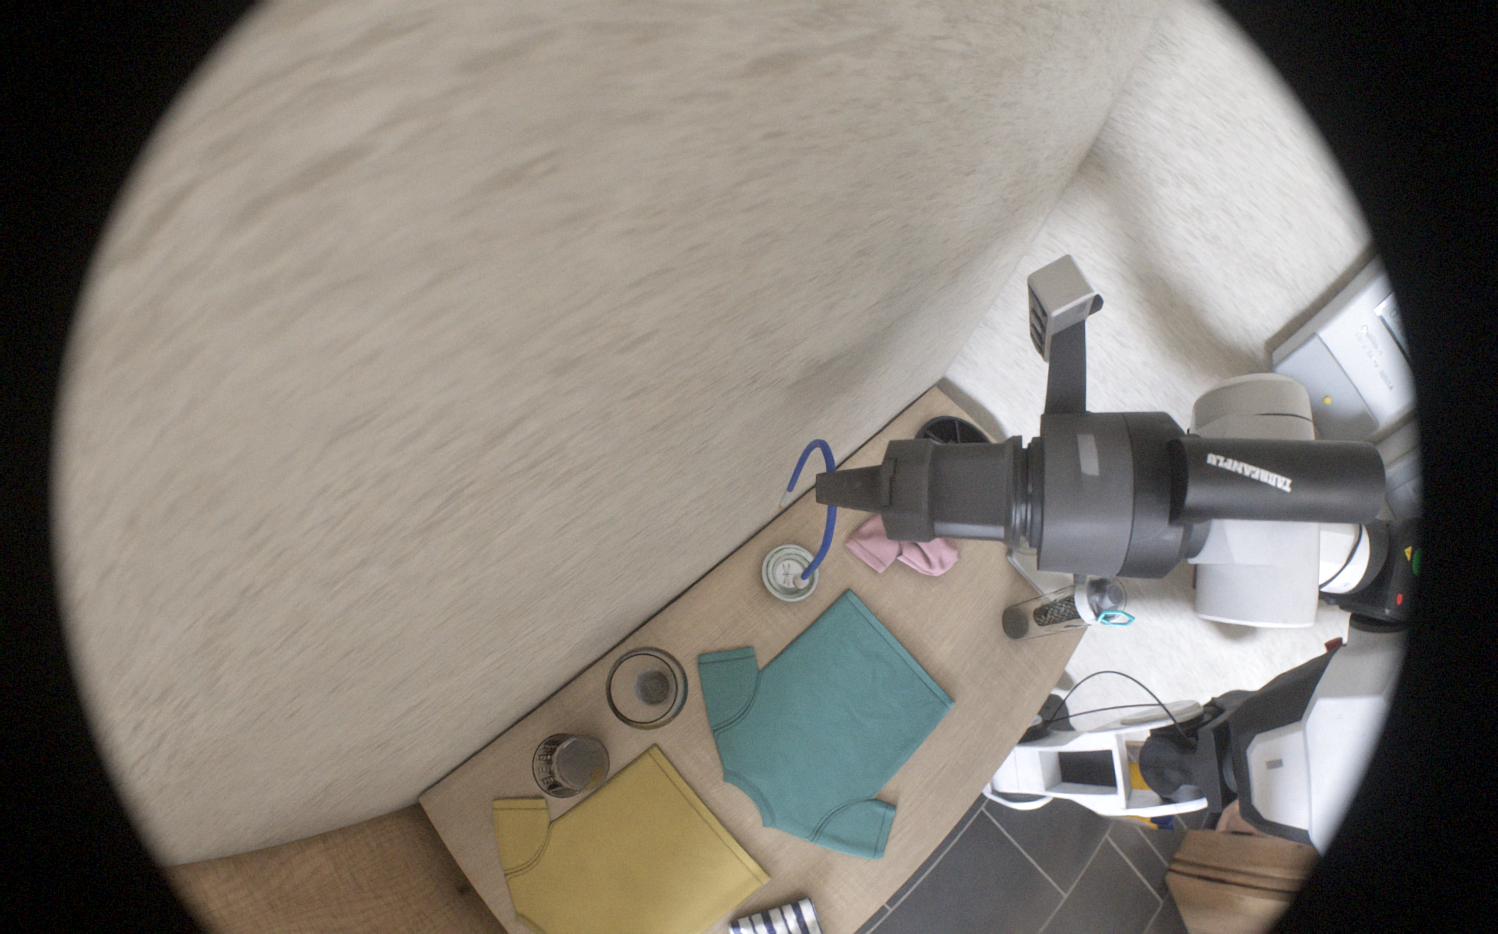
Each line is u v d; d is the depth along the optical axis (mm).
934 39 144
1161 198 389
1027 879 1072
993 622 688
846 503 270
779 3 99
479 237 108
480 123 82
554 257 132
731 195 161
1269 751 266
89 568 53
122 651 72
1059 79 234
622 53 90
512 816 511
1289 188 229
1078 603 509
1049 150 339
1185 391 510
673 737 587
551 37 75
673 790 551
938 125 204
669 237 159
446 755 466
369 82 57
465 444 164
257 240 62
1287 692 275
